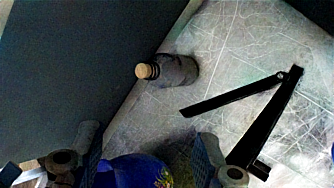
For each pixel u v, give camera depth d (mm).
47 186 111
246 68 308
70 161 118
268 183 303
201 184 137
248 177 126
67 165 116
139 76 264
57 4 268
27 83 315
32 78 316
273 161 299
